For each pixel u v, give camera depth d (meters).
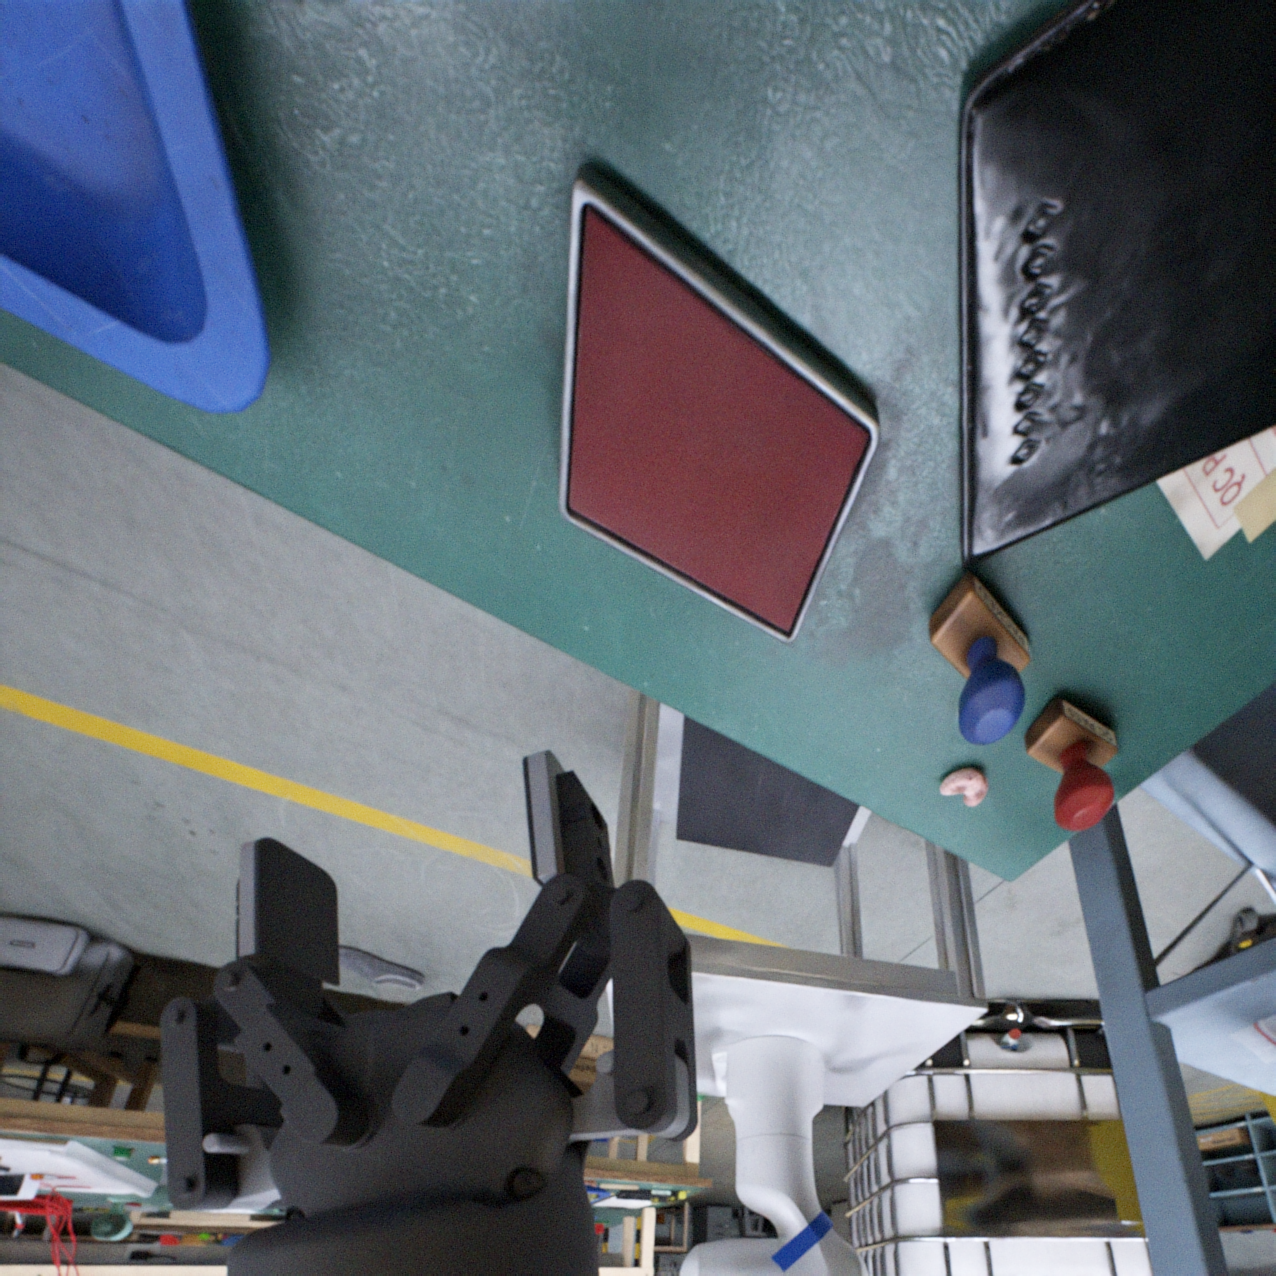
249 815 1.214
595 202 0.149
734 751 0.822
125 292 0.158
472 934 1.638
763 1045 0.711
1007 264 0.160
